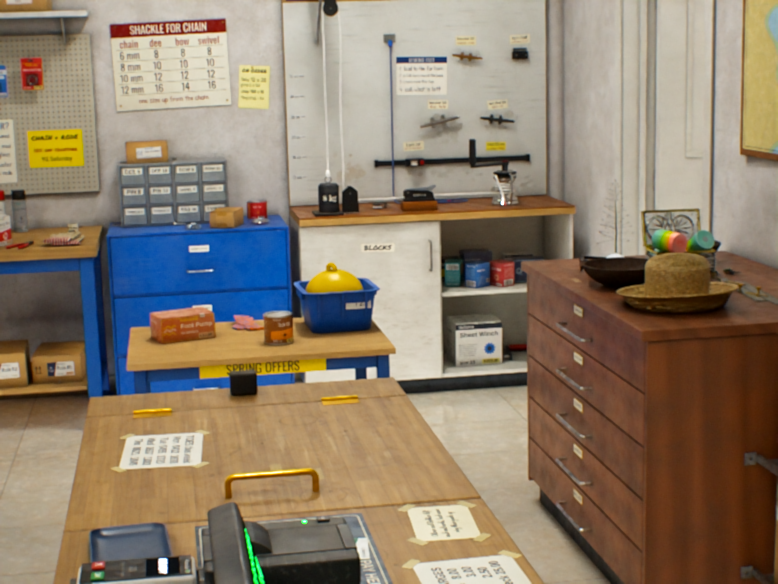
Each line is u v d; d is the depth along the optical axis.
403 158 6.556
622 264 4.247
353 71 6.437
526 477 5.076
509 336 6.823
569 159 6.633
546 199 6.537
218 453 2.447
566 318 4.228
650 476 3.579
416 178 6.586
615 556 3.871
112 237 6.163
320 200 6.128
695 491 3.610
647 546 3.615
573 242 6.646
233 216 6.049
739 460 3.616
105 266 6.437
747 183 4.607
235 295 6.090
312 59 6.393
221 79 6.366
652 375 3.526
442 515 2.090
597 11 6.078
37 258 5.655
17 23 6.164
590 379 4.016
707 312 3.703
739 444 3.607
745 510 3.647
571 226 6.312
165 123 6.364
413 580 1.837
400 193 6.586
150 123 6.352
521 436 5.613
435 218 6.149
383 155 6.537
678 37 5.761
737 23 4.610
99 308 6.366
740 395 3.581
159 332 4.495
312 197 6.514
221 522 1.403
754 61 4.446
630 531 3.728
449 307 6.739
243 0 6.322
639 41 5.776
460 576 1.845
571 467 4.263
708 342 3.537
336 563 1.575
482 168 6.634
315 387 2.911
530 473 4.771
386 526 2.049
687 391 3.552
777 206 4.389
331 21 6.375
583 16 6.283
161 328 4.476
